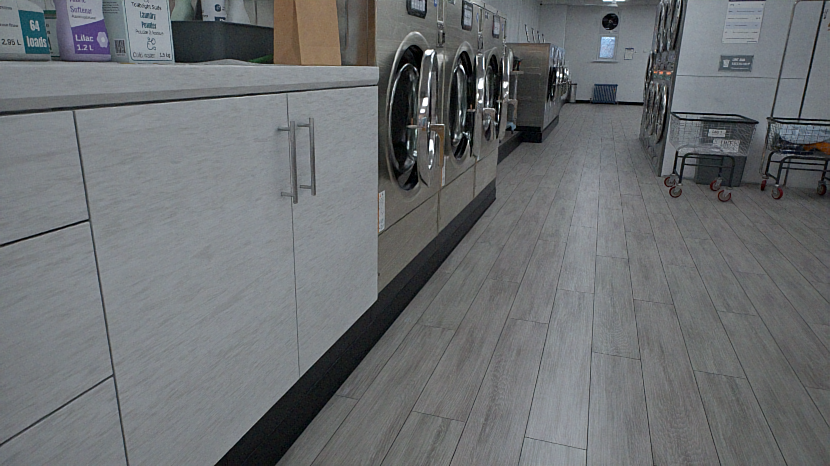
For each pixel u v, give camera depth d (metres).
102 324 0.906
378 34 1.889
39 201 0.778
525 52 7.751
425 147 2.106
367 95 1.827
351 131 1.740
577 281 2.878
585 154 7.076
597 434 1.681
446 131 2.881
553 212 4.227
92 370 0.897
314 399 1.734
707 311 2.556
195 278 1.112
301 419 1.663
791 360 2.139
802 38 5.034
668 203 4.595
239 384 1.302
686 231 3.812
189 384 1.130
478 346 2.190
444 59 2.703
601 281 2.885
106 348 0.919
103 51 1.276
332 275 1.724
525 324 2.386
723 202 4.674
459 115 3.381
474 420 1.734
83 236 0.853
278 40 1.630
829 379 2.012
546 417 1.757
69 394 0.860
